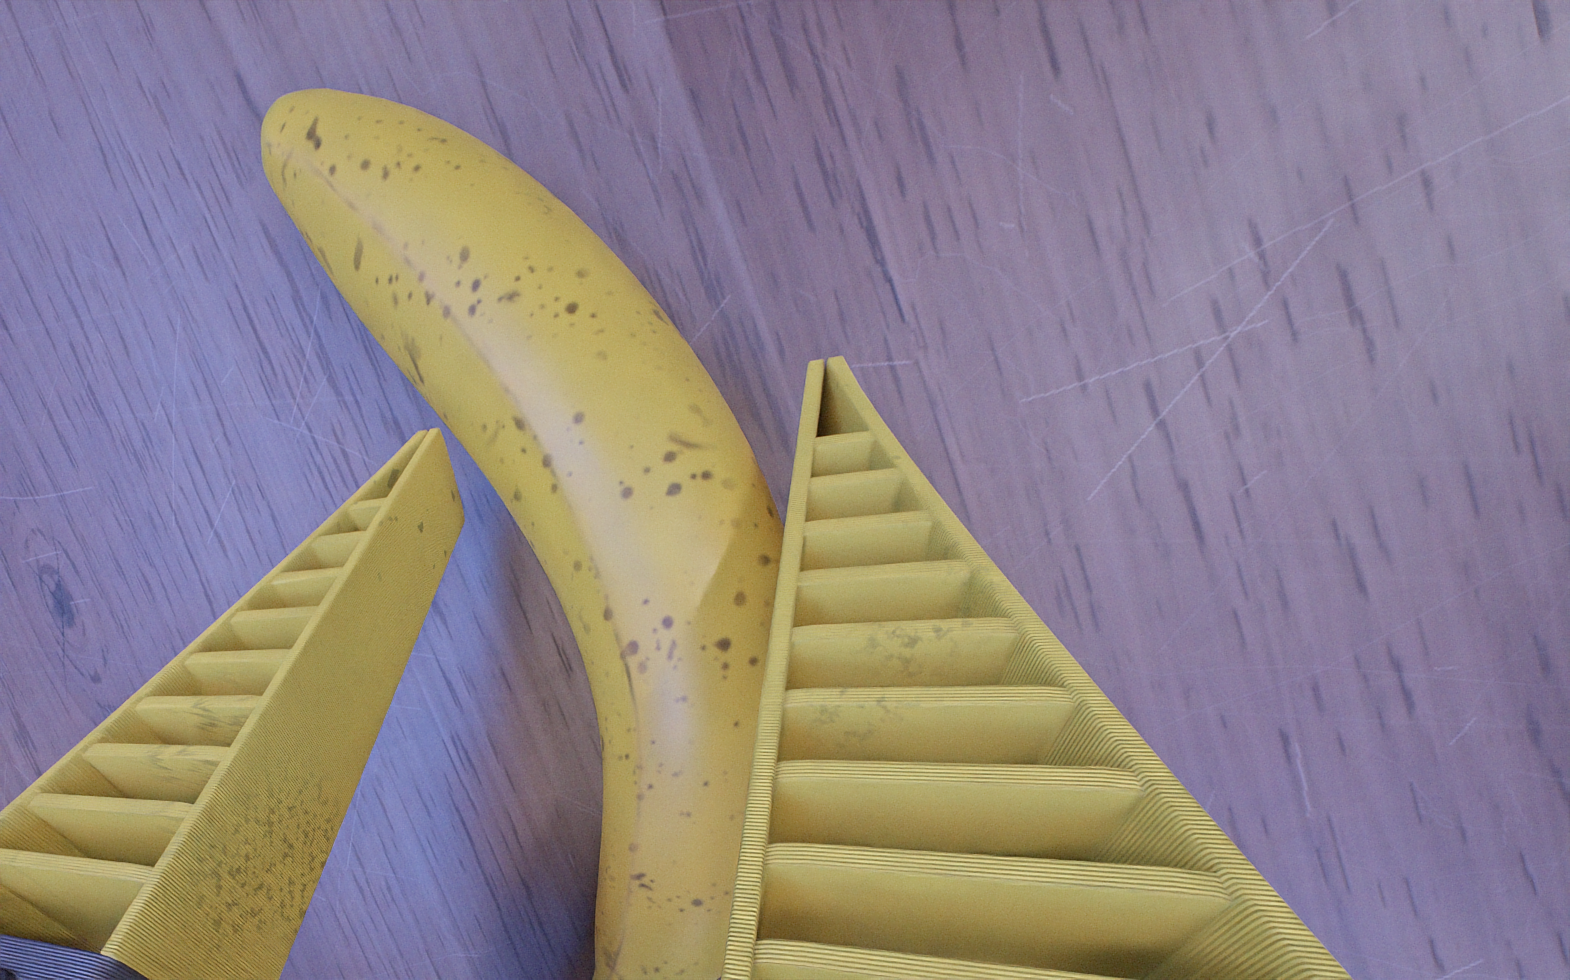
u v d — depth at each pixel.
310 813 0.096
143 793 0.096
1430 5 0.084
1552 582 0.092
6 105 0.151
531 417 0.101
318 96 0.110
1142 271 0.098
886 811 0.058
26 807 0.089
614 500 0.100
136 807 0.082
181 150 0.140
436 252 0.101
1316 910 0.110
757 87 0.107
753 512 0.099
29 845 0.091
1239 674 0.106
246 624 0.100
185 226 0.144
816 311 0.112
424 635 0.150
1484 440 0.091
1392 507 0.096
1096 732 0.053
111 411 0.162
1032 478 0.108
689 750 0.105
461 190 0.099
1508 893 0.102
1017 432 0.107
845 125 0.105
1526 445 0.090
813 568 0.078
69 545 0.176
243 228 0.140
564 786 0.148
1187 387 0.099
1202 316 0.097
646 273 0.118
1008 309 0.104
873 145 0.104
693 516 0.097
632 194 0.116
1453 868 0.103
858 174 0.106
